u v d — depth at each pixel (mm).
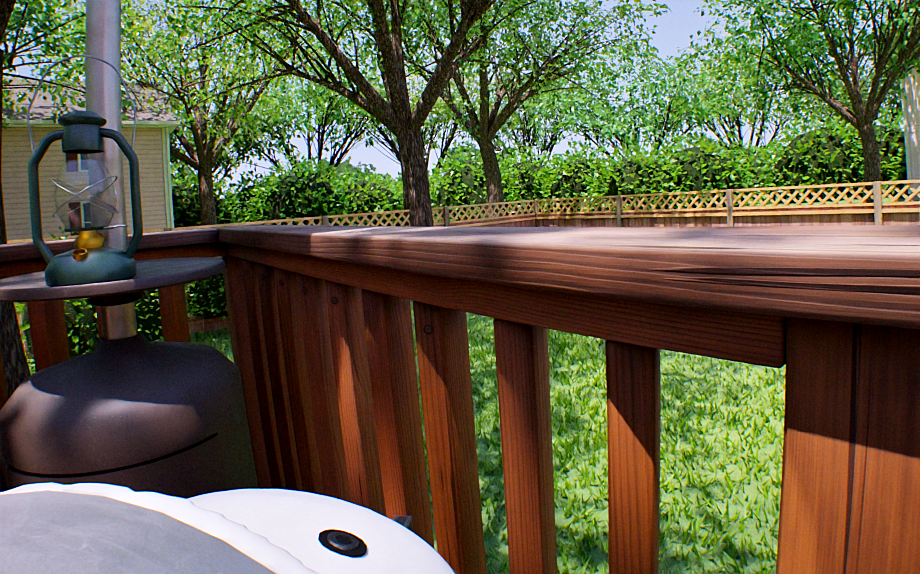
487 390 4209
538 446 471
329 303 793
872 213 5889
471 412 634
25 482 615
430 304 580
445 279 527
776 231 336
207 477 736
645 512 368
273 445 1207
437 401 582
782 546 270
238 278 1332
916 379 218
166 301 1210
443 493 584
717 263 278
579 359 4816
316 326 889
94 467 629
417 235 566
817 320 256
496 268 427
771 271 254
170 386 732
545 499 491
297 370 994
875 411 233
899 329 224
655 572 389
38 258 1007
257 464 1328
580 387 4065
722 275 276
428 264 504
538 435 472
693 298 291
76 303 4574
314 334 891
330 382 909
